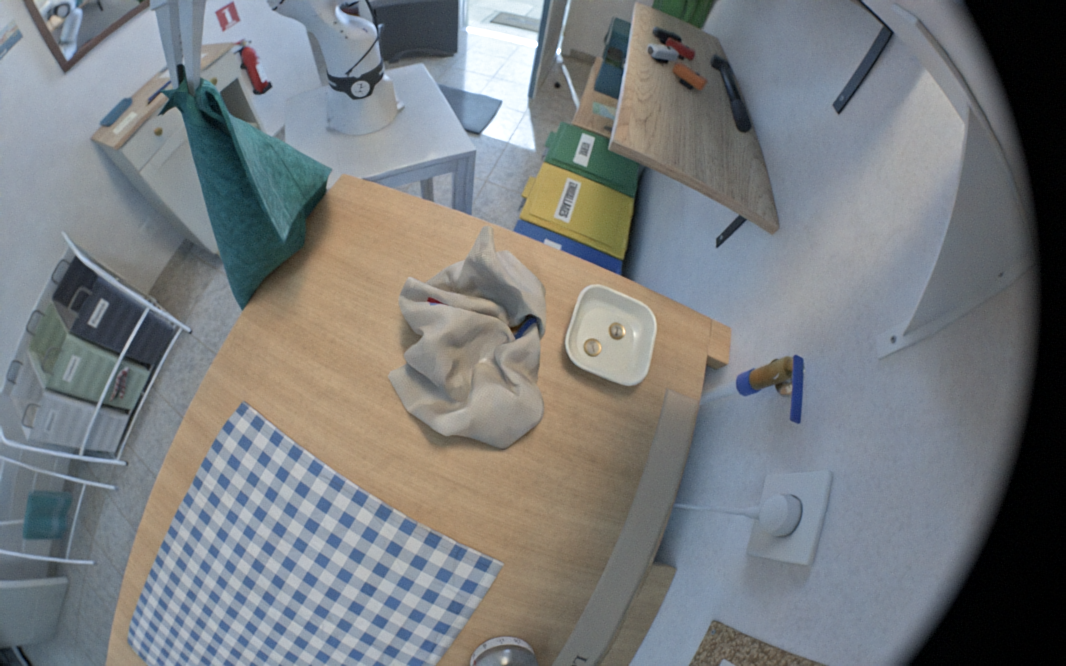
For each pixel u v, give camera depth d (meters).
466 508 0.321
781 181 0.352
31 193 0.587
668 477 0.326
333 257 0.448
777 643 0.093
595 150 1.168
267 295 0.424
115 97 0.790
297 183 0.351
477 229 0.468
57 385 0.672
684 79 0.465
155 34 0.803
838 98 0.211
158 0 0.144
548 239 0.989
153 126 0.818
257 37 1.298
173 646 0.194
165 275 1.404
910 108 0.096
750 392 0.294
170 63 0.186
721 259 0.499
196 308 1.378
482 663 0.214
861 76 0.160
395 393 0.374
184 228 1.211
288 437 0.345
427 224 0.471
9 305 0.579
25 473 0.614
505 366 0.337
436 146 0.670
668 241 0.798
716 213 0.561
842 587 0.076
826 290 0.231
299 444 0.345
